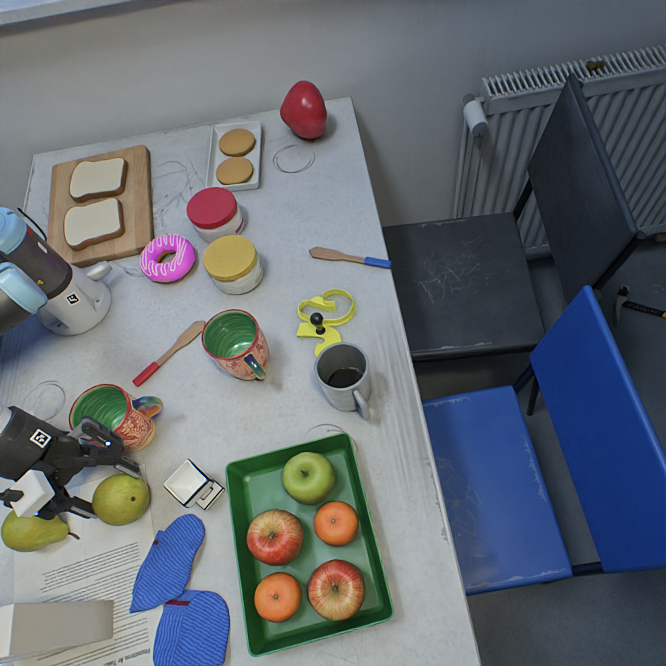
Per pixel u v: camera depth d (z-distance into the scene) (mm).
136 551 673
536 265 1720
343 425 727
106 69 938
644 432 620
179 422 751
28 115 994
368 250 862
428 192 1368
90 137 1059
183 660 590
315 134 960
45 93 961
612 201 795
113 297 865
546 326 1614
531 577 882
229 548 665
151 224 919
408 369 757
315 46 962
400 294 1165
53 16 846
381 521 663
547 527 916
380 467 695
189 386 776
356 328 796
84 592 655
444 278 1174
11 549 689
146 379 785
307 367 773
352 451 663
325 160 966
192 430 744
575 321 746
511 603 1277
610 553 728
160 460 727
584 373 739
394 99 1093
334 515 625
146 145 1030
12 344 840
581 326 732
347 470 694
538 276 1700
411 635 603
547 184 1018
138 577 654
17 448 502
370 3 908
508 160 1192
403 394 740
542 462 1426
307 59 982
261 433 732
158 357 804
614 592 1268
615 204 787
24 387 801
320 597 566
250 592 615
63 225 907
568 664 1210
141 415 688
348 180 938
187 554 646
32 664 623
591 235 860
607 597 1265
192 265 867
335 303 820
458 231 1231
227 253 813
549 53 1053
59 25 860
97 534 687
